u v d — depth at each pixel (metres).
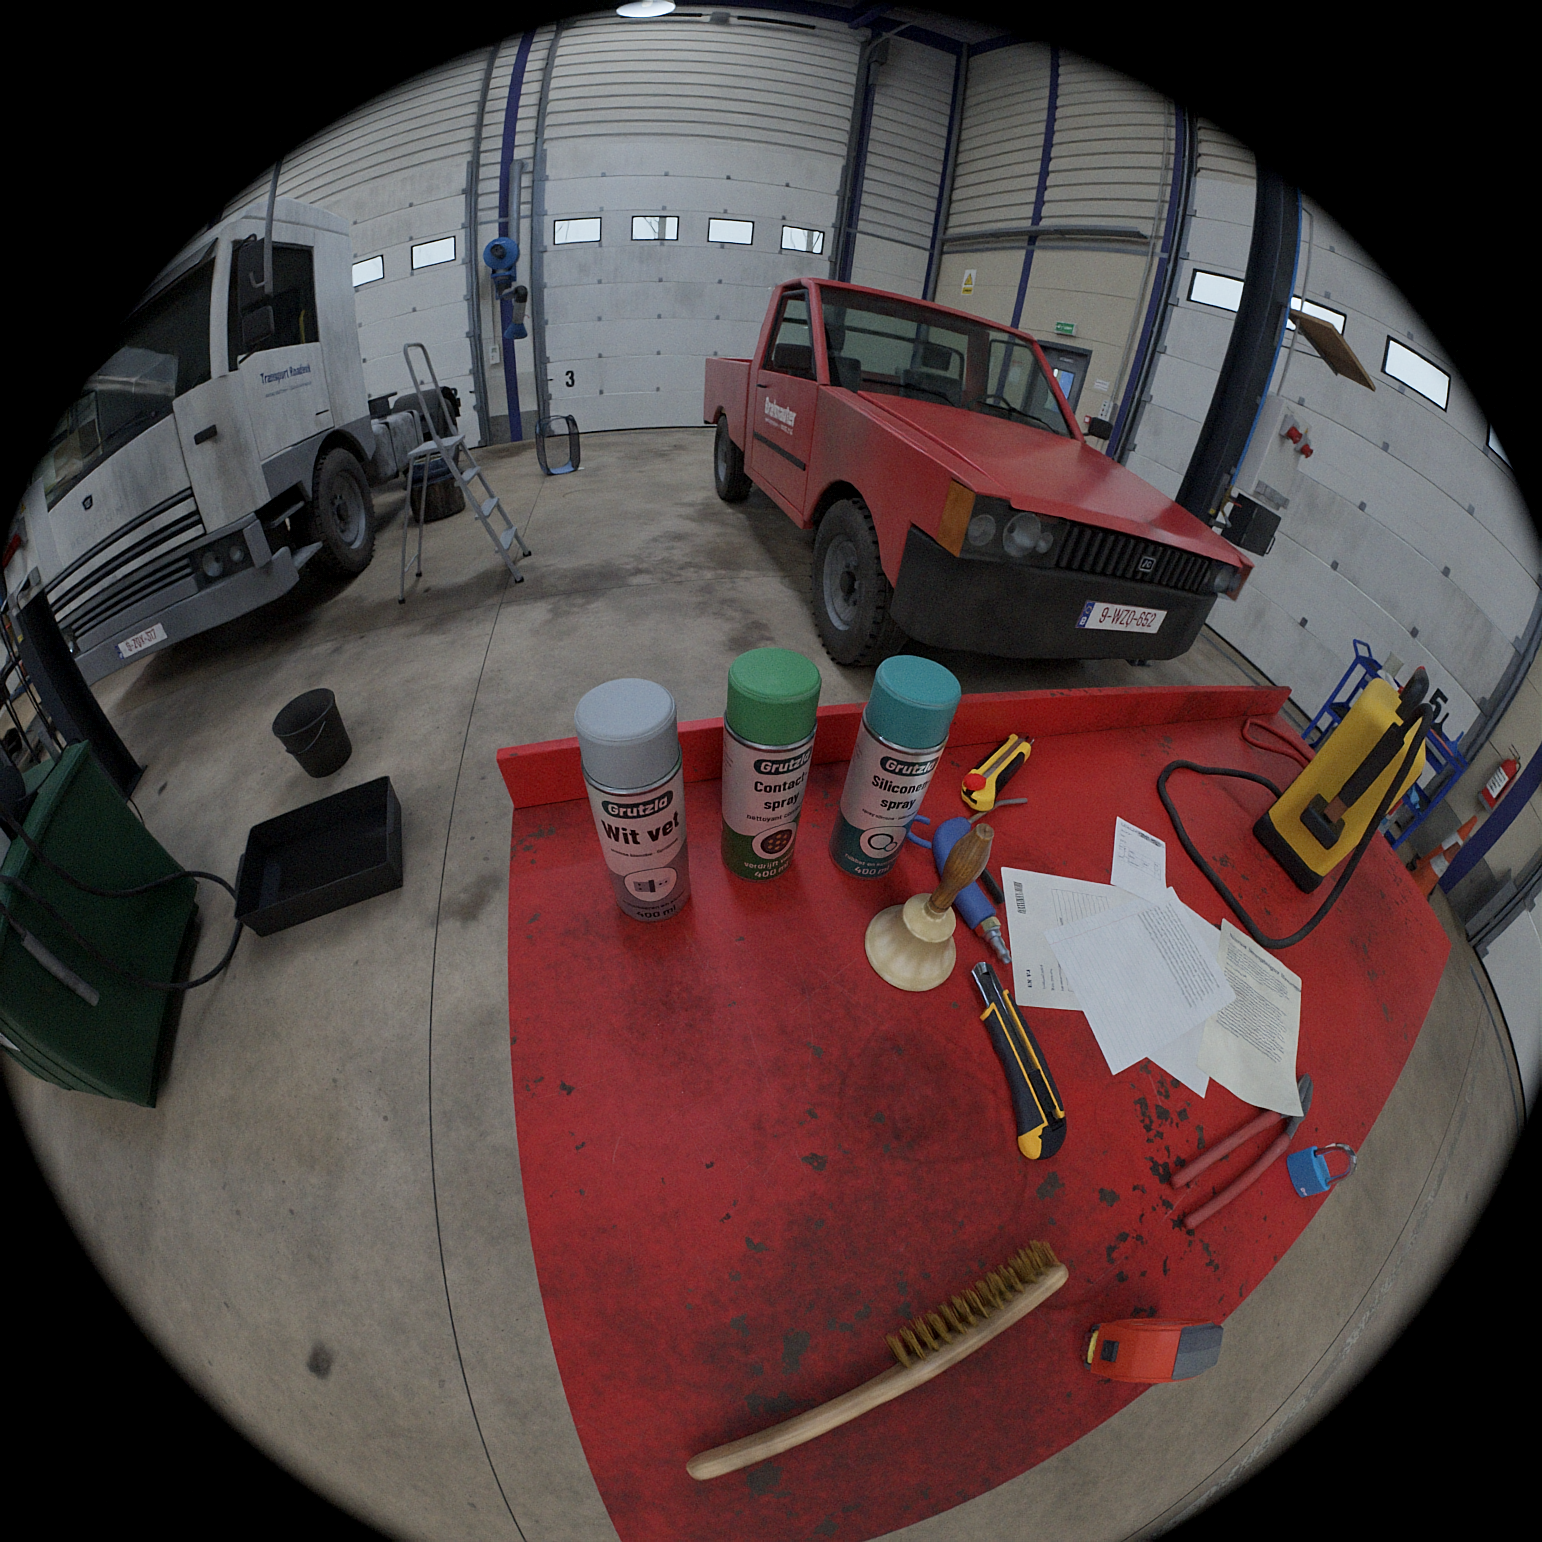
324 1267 0.662
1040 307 4.122
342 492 2.585
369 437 2.697
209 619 1.737
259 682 2.030
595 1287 0.242
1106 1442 0.502
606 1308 0.234
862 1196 0.299
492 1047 1.128
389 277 3.523
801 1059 0.363
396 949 1.253
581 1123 0.315
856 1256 0.271
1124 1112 0.336
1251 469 1.761
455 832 1.545
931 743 0.355
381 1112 0.960
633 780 0.304
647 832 0.339
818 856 0.489
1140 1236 0.266
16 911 0.326
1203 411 2.929
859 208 4.488
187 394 0.914
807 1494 0.152
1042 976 0.419
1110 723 0.680
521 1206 0.894
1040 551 1.380
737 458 3.511
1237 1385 0.494
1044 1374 0.204
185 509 1.287
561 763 0.470
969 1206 0.294
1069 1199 0.293
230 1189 0.686
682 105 2.771
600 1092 0.332
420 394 1.793
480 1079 1.070
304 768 1.584
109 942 0.675
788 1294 0.252
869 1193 0.301
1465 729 1.510
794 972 0.410
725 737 0.364
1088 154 2.149
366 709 1.919
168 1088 0.776
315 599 2.667
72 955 0.518
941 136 3.430
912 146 3.609
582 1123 0.315
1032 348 2.193
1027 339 2.155
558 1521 0.374
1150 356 3.162
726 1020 0.379
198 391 0.949
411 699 1.979
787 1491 0.153
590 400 6.015
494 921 1.359
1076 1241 0.270
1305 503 2.381
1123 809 0.576
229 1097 0.845
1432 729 1.255
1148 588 1.538
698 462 5.018
